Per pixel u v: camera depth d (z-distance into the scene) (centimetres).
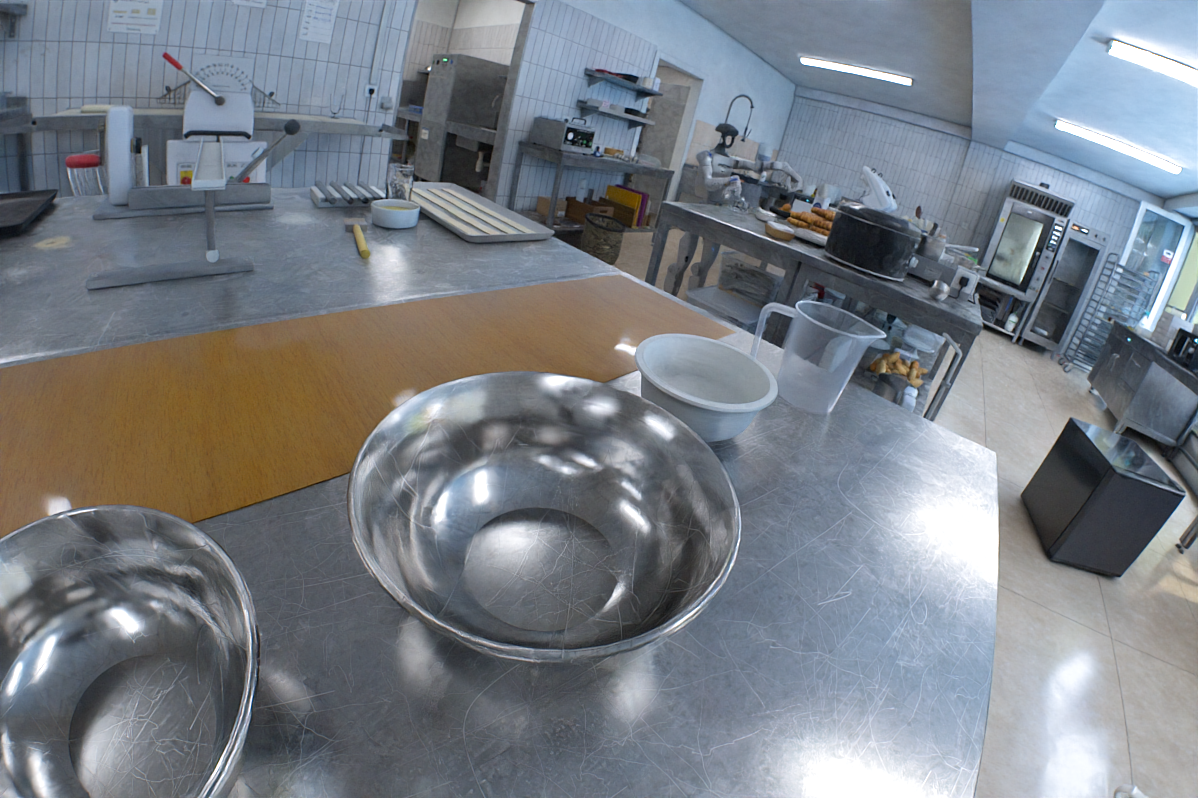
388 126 246.0
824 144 724.6
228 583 11.1
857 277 155.8
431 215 83.7
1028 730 74.1
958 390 310.3
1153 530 123.6
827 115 713.3
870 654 22.7
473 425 27.2
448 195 107.0
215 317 33.3
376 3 223.0
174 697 8.3
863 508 37.0
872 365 239.5
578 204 405.7
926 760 15.8
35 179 94.3
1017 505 180.0
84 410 16.7
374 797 9.6
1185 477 241.4
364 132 205.7
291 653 13.4
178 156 128.4
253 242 51.0
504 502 27.3
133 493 14.9
